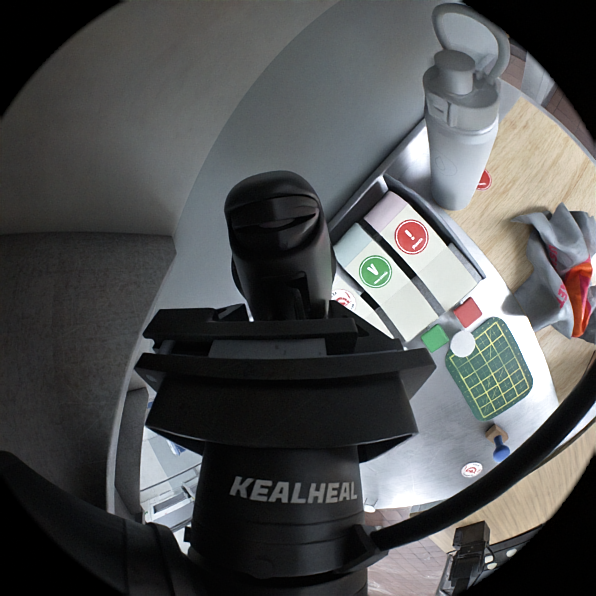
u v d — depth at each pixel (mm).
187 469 2444
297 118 147
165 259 160
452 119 77
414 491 276
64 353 63
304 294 105
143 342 306
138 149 98
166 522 1634
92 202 101
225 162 155
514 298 187
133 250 141
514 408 170
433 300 215
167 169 128
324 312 123
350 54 92
